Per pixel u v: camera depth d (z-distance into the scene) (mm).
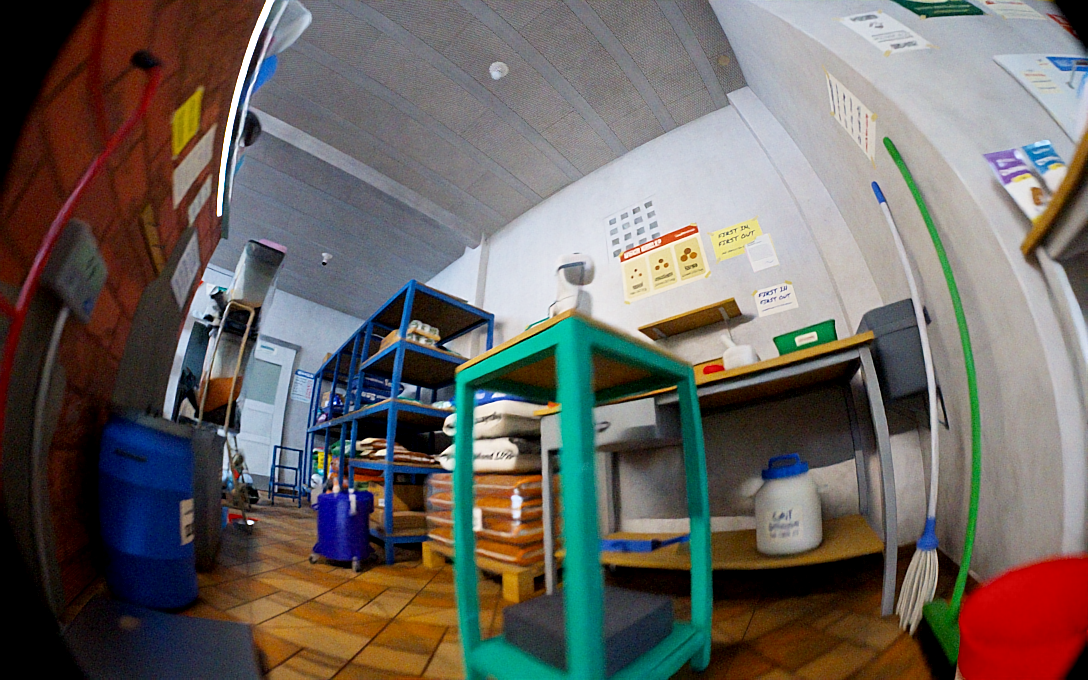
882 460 624
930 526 429
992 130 214
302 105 1548
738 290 1612
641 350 668
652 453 1670
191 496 511
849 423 1076
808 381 1135
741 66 1559
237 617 427
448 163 2431
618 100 1976
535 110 2044
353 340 2899
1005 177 192
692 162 2007
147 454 361
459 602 584
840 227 1220
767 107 1592
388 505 1567
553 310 1579
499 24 1378
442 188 2687
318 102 1582
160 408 837
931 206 457
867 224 947
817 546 746
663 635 551
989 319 333
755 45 1068
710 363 1270
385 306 2342
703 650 540
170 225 589
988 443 351
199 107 411
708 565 637
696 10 1256
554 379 884
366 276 3840
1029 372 208
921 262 609
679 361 786
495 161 2474
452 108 1942
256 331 1819
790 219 1496
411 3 1120
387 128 1988
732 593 995
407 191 2603
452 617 910
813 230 1312
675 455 1590
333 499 1290
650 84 1833
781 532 786
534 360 627
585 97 1955
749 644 598
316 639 522
